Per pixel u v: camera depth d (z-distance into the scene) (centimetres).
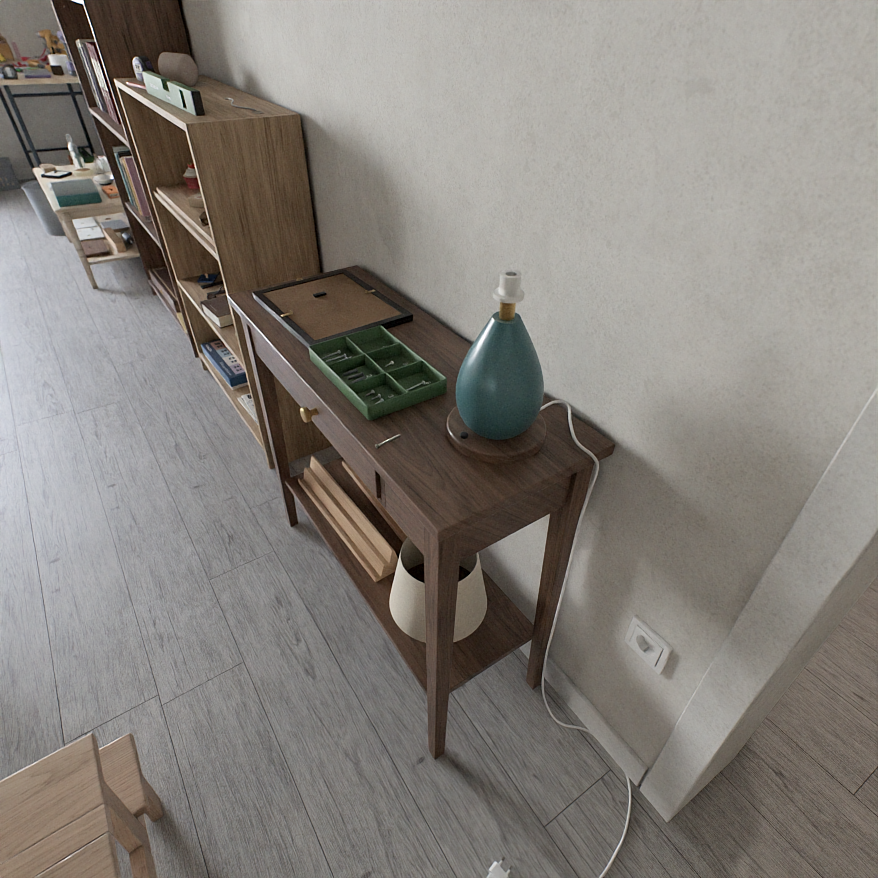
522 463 85.4
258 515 180.8
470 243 105.3
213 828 114.7
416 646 123.3
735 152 61.5
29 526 177.1
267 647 145.0
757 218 61.8
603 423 92.2
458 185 102.5
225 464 200.0
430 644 98.8
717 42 59.5
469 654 121.9
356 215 140.0
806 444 65.8
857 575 72.4
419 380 102.6
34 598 156.7
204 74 199.1
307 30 129.0
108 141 262.6
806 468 66.8
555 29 74.9
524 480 82.5
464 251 107.7
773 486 71.1
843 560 65.9
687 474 81.5
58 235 373.3
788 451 67.9
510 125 87.0
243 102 154.6
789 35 54.3
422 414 95.1
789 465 68.4
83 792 74.6
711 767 105.5
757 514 74.4
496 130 89.9
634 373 83.2
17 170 468.6
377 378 99.7
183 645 145.5
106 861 68.9
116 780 98.6
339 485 162.8
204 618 151.6
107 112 244.3
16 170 468.3
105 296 305.3
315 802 118.1
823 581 68.8
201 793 119.5
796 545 70.0
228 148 138.5
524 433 88.3
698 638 91.4
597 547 105.0
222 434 213.3
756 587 77.2
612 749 123.6
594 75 72.4
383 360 108.1
